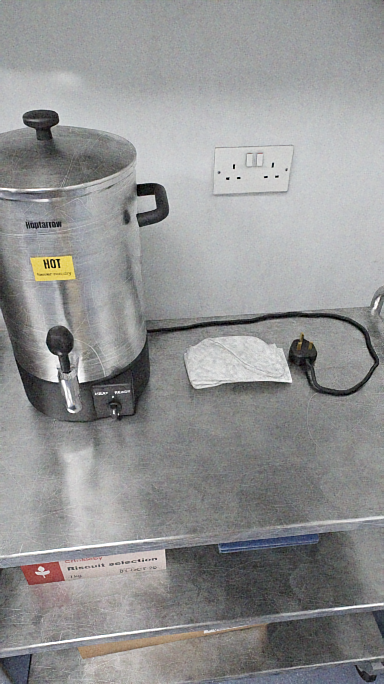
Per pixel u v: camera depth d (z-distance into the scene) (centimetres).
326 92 81.9
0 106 77.7
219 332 97.5
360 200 95.7
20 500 68.1
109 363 73.0
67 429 77.9
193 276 102.9
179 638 110.2
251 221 95.9
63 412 77.4
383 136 87.9
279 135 85.6
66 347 59.7
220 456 74.0
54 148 57.9
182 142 84.4
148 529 64.9
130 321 72.0
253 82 79.5
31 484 70.1
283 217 96.2
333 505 67.8
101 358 71.5
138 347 77.3
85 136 61.8
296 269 104.7
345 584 90.5
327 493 69.3
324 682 122.5
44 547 62.9
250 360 86.1
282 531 65.9
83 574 89.8
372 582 90.9
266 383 86.3
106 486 69.9
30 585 90.0
